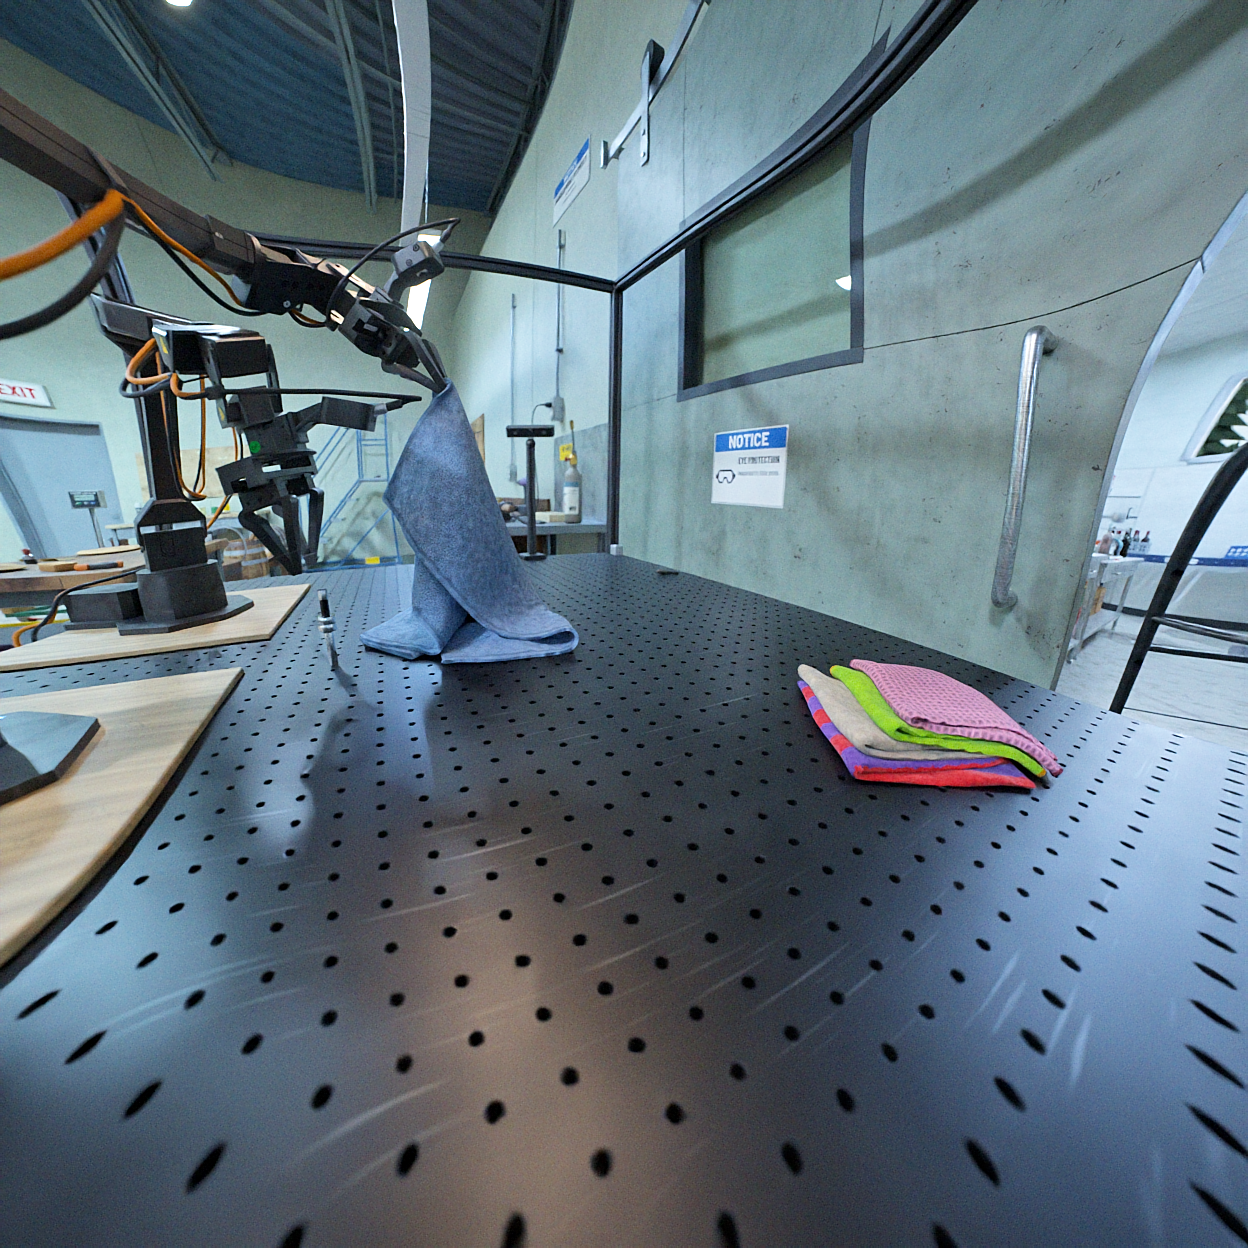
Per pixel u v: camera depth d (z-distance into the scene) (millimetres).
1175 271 363
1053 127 420
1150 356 386
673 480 1290
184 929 150
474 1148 98
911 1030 124
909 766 273
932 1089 108
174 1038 117
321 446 5097
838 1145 98
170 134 3574
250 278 341
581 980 153
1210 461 3779
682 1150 98
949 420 586
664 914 184
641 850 223
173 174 3629
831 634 591
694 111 910
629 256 1315
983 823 224
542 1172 94
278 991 134
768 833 234
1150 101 378
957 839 215
